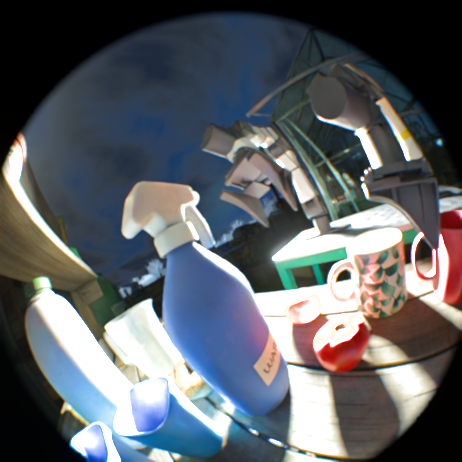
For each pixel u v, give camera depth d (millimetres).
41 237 75
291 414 77
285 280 526
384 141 57
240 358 81
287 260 484
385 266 93
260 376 86
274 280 2209
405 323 69
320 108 77
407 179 57
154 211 87
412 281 95
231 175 235
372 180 89
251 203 282
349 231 342
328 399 71
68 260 177
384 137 54
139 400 75
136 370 249
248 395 80
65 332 63
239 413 101
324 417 55
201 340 73
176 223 104
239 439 65
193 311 78
